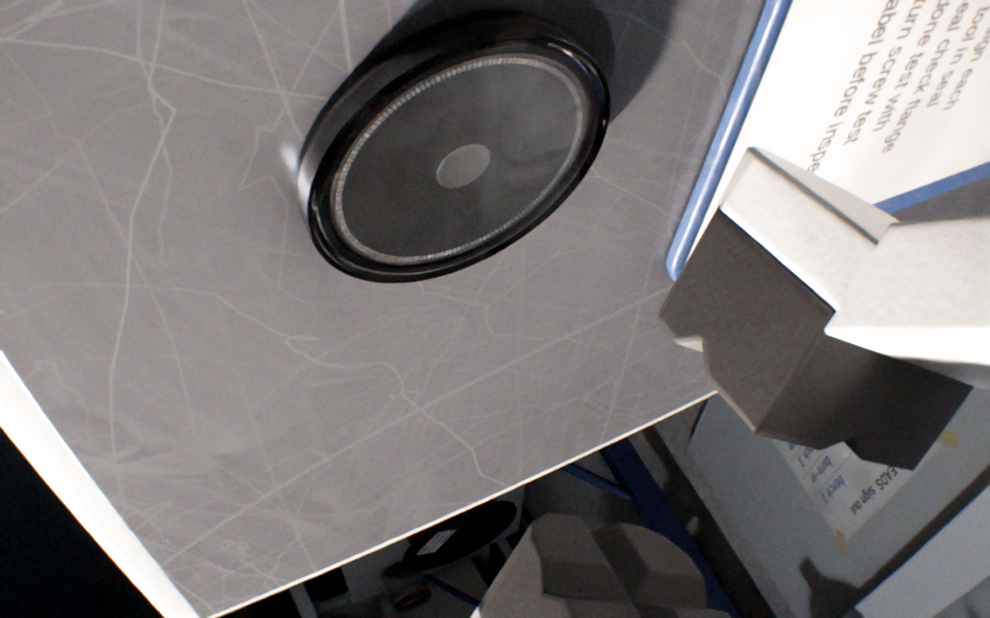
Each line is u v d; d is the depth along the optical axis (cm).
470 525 190.5
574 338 19.8
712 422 131.9
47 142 10.1
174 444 16.0
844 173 19.0
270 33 10.5
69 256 11.6
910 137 19.2
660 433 154.6
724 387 6.4
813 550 117.9
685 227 18.0
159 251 12.3
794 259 6.1
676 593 8.3
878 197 20.7
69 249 11.5
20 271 11.3
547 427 22.7
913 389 6.4
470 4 11.6
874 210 7.2
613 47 13.4
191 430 15.9
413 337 16.9
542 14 12.3
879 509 101.1
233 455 17.1
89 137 10.4
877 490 100.1
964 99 19.1
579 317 19.2
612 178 16.0
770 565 130.6
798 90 15.8
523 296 17.6
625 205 16.8
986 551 82.8
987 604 87.8
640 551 8.5
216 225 12.5
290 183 12.5
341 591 307.4
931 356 5.7
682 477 152.8
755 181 6.6
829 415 6.3
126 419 14.8
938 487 90.0
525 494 248.6
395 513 22.6
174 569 19.6
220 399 15.6
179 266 12.7
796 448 113.3
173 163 11.3
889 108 17.8
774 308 6.2
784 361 6.0
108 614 243.7
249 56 10.6
